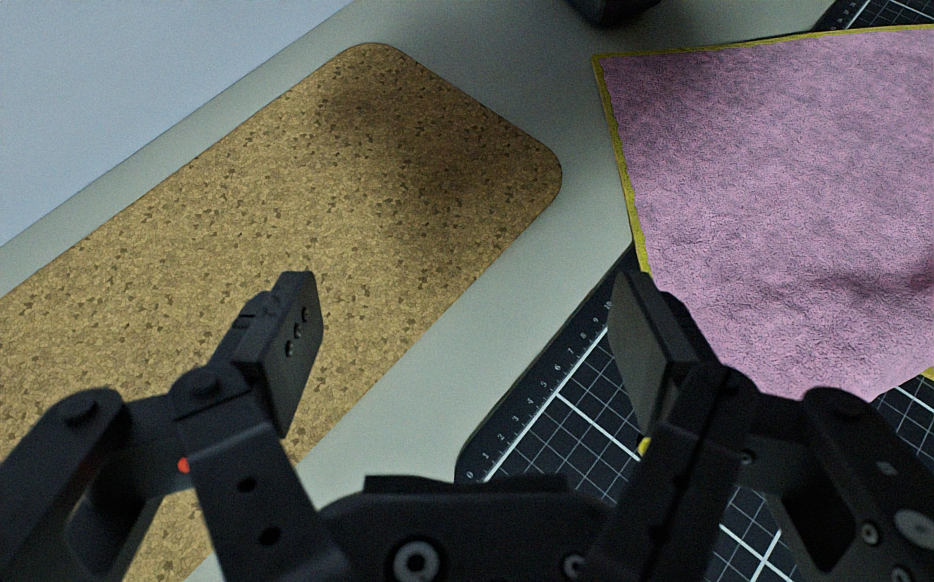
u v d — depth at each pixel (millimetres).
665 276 245
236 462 71
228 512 65
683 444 74
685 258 249
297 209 263
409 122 287
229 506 65
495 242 254
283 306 113
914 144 279
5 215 253
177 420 84
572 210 267
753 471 93
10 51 216
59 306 240
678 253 250
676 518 65
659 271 246
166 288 244
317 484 210
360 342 232
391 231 257
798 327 225
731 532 200
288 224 259
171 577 193
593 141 286
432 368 231
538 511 72
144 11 246
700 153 277
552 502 73
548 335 237
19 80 224
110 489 89
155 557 196
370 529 69
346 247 253
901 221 258
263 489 68
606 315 239
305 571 58
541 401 222
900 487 74
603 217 265
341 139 282
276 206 264
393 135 283
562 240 259
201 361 229
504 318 241
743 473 94
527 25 326
